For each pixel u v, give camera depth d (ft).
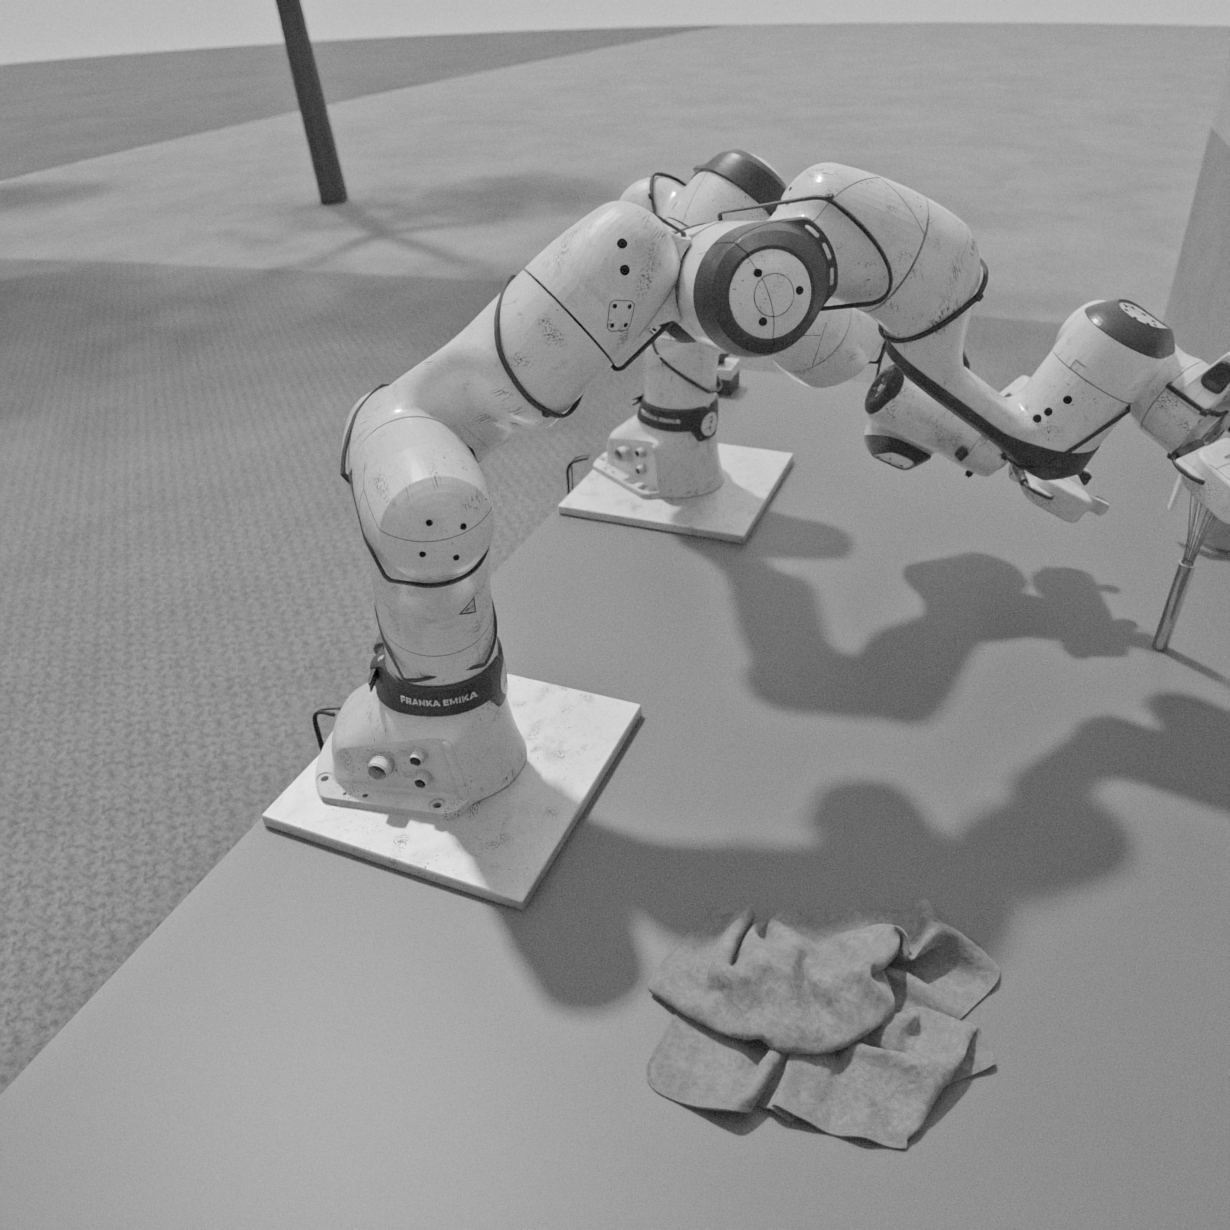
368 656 8.461
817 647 3.955
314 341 16.001
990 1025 2.519
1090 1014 2.527
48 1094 2.455
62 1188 2.250
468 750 3.134
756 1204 2.175
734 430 5.806
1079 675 3.725
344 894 2.990
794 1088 2.356
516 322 2.561
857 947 2.612
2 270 22.006
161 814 6.936
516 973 2.728
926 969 2.665
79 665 8.534
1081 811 3.136
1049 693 3.644
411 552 2.478
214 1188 2.247
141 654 8.636
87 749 7.569
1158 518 4.721
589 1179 2.240
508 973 2.729
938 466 5.293
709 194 3.355
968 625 4.036
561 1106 2.394
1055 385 3.042
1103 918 2.781
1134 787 3.213
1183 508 4.796
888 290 2.664
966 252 2.689
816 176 2.620
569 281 2.533
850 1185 2.199
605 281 2.534
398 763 3.177
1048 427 3.076
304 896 2.989
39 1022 5.524
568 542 4.762
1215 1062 2.388
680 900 2.918
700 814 3.211
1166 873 2.903
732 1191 2.202
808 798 3.249
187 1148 2.330
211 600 9.349
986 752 3.392
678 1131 2.328
